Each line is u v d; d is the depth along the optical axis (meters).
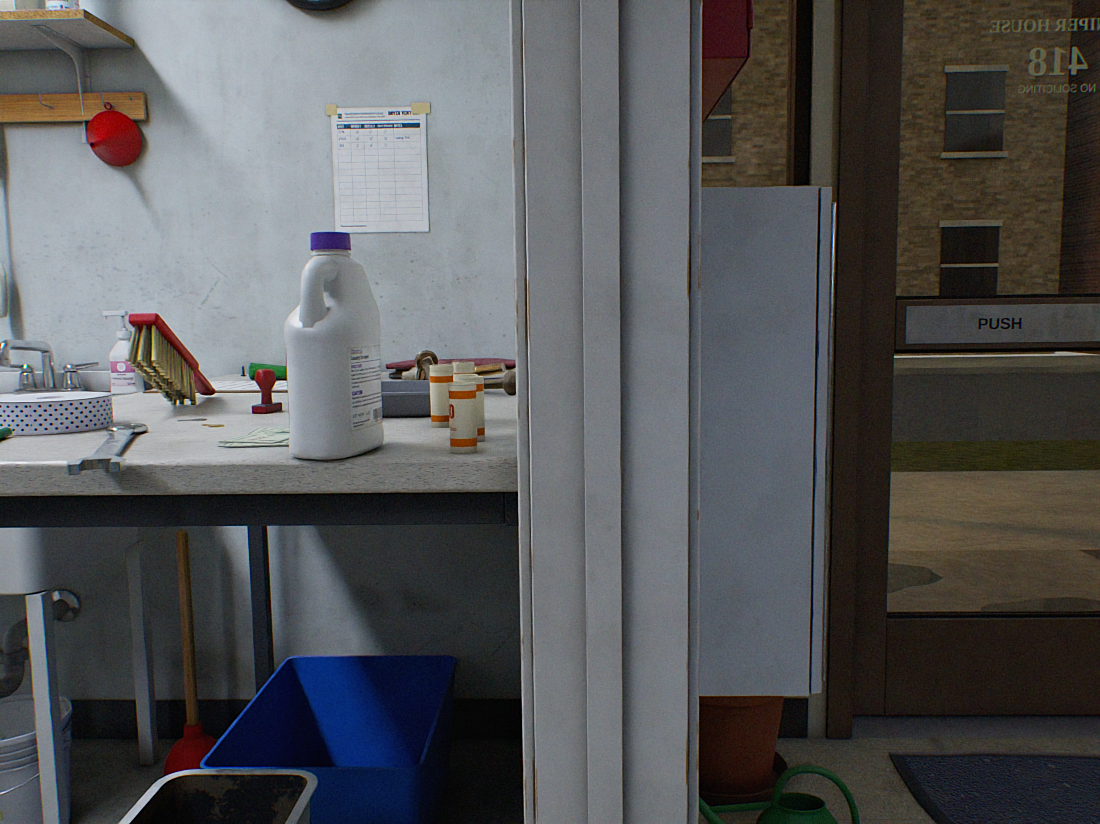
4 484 0.926
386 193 2.156
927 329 2.255
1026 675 2.349
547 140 0.811
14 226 2.190
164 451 0.980
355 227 2.167
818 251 1.108
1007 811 1.928
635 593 0.856
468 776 2.116
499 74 2.121
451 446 0.938
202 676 2.306
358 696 2.123
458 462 0.912
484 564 2.254
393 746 2.126
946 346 2.260
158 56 2.136
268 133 2.150
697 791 0.889
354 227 2.167
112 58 2.140
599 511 0.835
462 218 2.160
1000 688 2.354
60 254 2.195
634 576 0.854
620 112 0.807
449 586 2.263
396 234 2.169
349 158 2.150
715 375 1.125
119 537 2.031
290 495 0.959
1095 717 2.359
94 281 2.200
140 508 0.965
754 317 1.116
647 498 0.845
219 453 0.961
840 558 2.217
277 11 2.118
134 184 2.171
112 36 2.045
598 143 0.798
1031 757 2.155
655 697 0.866
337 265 0.925
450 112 2.134
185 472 0.920
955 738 2.267
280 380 1.966
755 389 1.125
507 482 0.913
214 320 2.203
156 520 0.966
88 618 2.296
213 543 2.266
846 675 2.250
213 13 2.122
